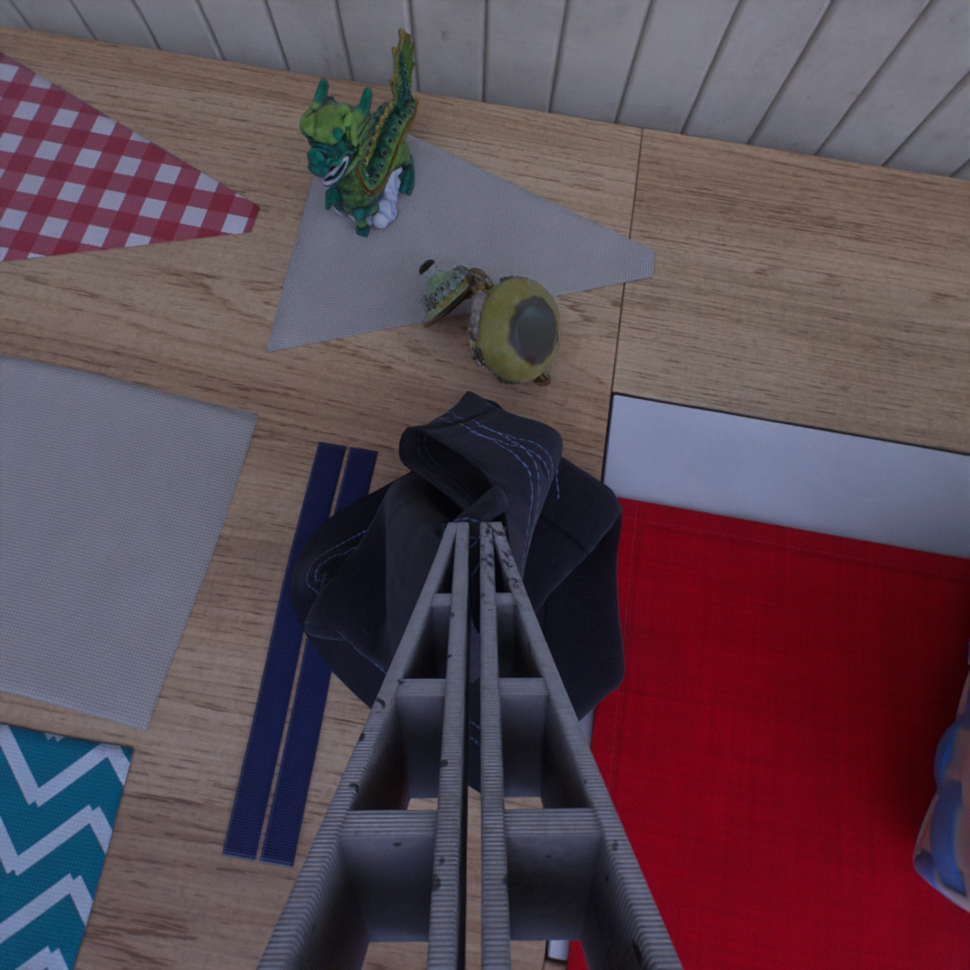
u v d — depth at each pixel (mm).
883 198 313
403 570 154
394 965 212
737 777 230
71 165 304
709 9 275
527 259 296
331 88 324
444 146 315
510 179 310
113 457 262
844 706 238
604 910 53
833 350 287
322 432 268
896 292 297
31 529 252
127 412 268
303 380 275
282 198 303
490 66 323
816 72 295
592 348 284
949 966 215
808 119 320
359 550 240
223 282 288
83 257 290
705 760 231
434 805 227
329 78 326
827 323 291
